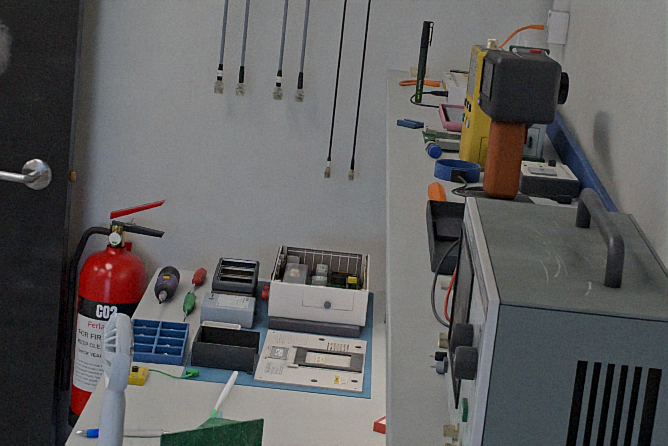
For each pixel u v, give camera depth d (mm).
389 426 1344
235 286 3216
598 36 2771
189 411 2660
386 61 3550
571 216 1375
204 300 3139
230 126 3591
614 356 1105
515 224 1325
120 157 3613
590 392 1118
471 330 1189
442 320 1639
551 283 1156
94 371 3548
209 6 3535
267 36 3545
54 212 3497
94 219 3646
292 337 3077
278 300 3132
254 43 3549
